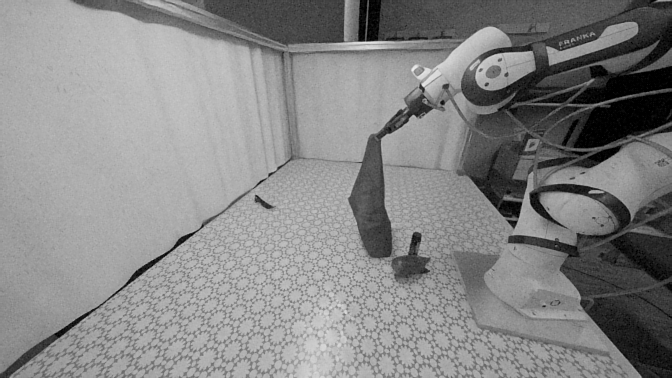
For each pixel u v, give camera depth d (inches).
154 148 27.34
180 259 28.83
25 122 17.05
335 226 35.87
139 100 24.96
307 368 17.90
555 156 82.09
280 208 40.90
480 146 97.09
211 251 30.26
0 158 15.99
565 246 18.71
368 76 55.04
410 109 21.63
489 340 20.01
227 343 19.57
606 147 16.33
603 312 58.67
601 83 78.35
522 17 75.61
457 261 28.10
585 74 78.29
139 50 24.22
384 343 19.69
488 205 42.89
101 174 22.47
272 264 28.18
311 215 38.81
